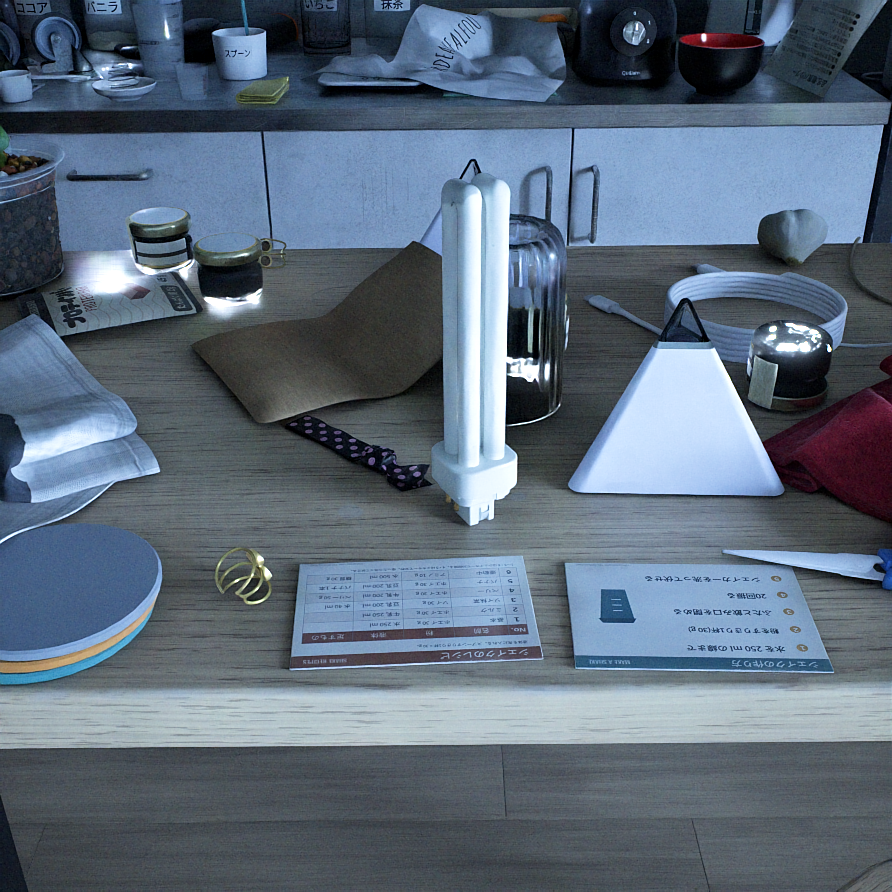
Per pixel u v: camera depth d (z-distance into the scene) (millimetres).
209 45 1977
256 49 1849
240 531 522
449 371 492
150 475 567
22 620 443
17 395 643
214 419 618
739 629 455
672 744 1702
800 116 1698
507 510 535
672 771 1654
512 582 484
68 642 431
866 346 688
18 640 432
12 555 481
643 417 537
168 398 641
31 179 749
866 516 528
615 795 1615
